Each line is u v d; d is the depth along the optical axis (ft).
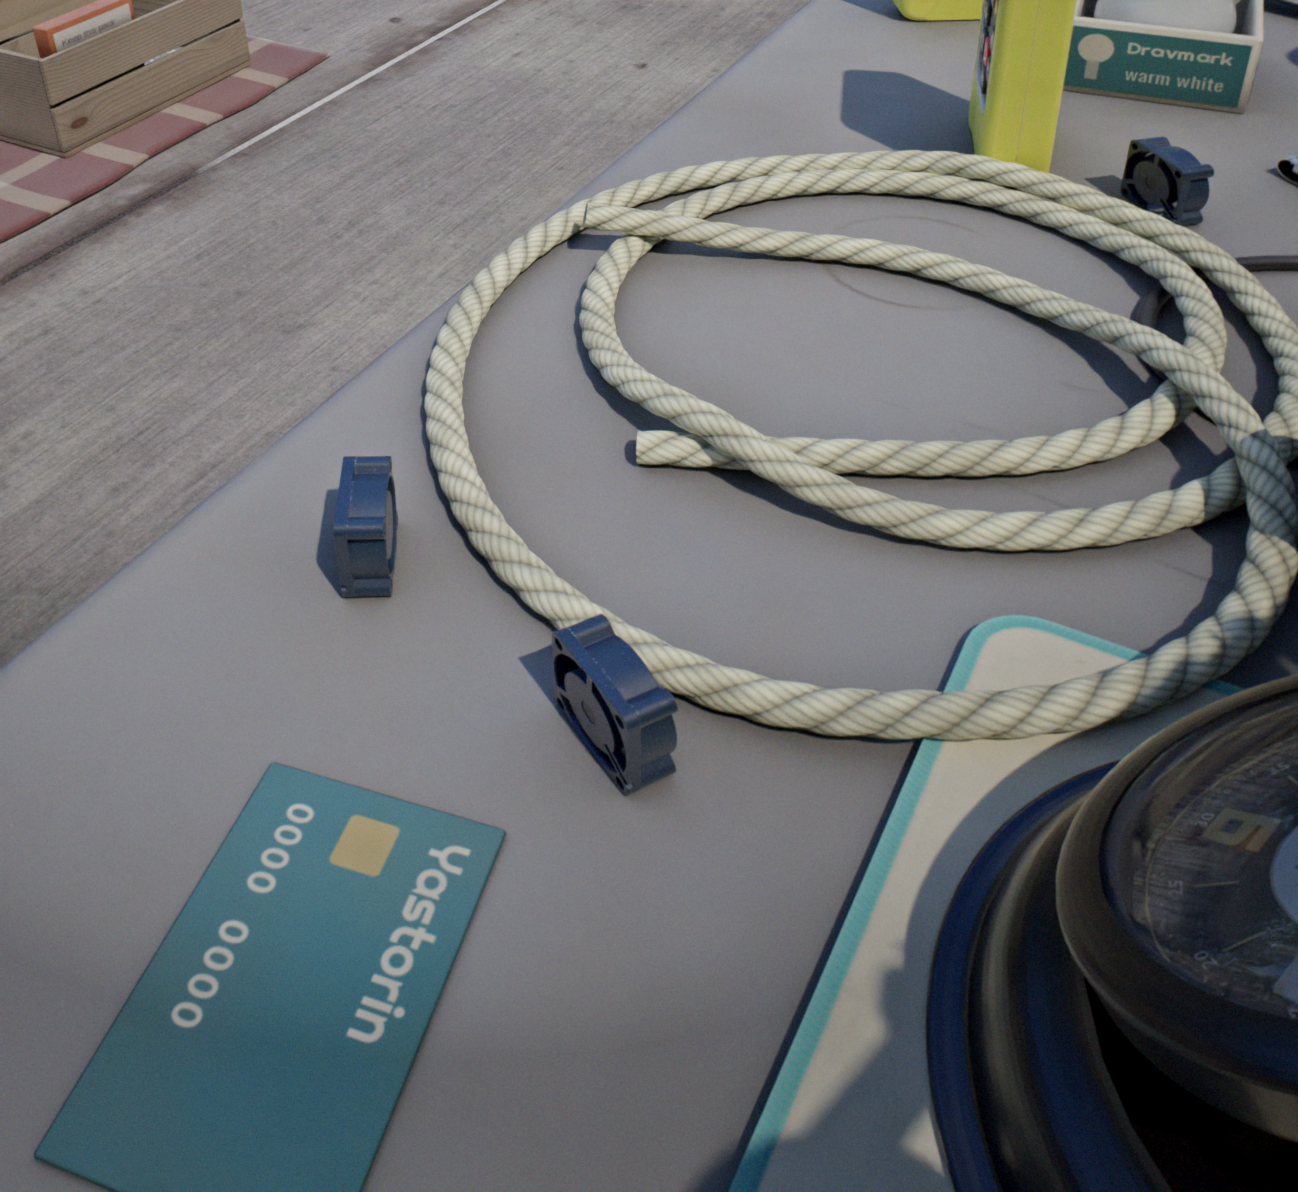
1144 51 1.983
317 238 5.843
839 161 1.813
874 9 2.407
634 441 1.347
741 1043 0.825
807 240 1.628
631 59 7.528
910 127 1.969
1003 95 1.713
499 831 0.956
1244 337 1.469
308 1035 0.835
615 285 1.566
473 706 1.061
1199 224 1.689
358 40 7.940
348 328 5.204
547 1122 0.789
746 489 1.277
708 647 1.106
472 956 0.880
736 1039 0.827
